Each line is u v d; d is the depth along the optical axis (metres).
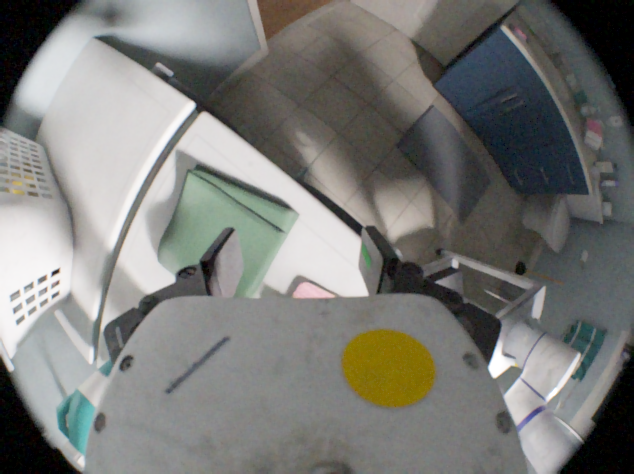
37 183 0.138
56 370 0.177
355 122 1.147
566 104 0.343
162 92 0.209
